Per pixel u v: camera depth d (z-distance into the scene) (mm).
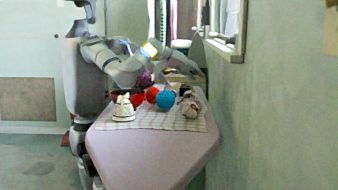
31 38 3545
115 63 1089
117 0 3443
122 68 1058
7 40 3575
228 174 1100
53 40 3550
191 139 901
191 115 1077
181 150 823
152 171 705
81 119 1344
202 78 1900
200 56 1957
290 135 493
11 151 3226
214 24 1661
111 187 640
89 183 1511
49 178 2669
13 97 3680
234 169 983
